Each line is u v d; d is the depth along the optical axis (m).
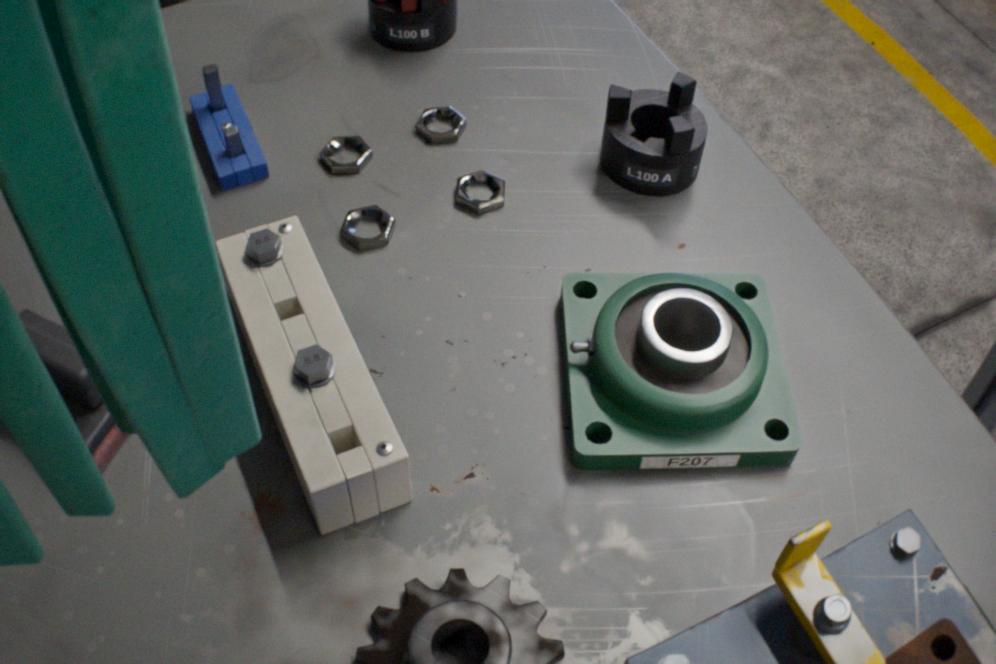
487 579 0.452
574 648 0.431
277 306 0.500
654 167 0.595
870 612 0.429
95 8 0.118
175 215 0.152
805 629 0.407
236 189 0.609
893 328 0.552
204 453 0.199
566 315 0.532
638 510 0.476
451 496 0.479
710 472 0.490
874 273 1.795
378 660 0.417
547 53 0.705
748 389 0.484
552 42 0.713
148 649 0.422
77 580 0.441
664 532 0.469
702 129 0.604
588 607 0.444
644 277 0.528
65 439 0.178
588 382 0.505
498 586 0.441
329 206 0.601
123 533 0.459
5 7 0.111
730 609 0.431
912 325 1.718
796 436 0.487
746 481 0.487
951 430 0.507
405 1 0.669
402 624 0.428
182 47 0.705
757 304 0.541
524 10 0.739
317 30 0.718
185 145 0.144
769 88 2.138
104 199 0.144
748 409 0.497
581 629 0.437
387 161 0.627
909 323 1.721
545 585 0.451
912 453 0.498
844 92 2.145
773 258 0.583
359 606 0.441
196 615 0.434
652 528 0.470
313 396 0.462
